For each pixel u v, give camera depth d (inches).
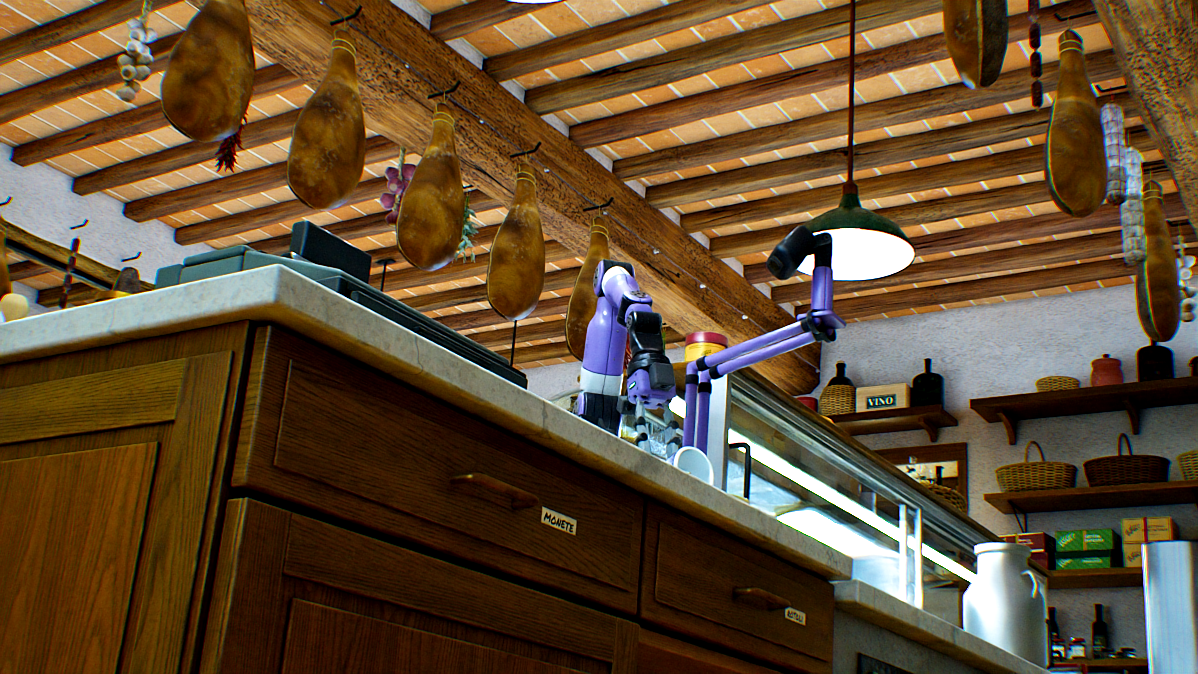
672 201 236.36
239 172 245.14
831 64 196.41
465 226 215.64
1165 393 244.66
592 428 64.22
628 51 198.48
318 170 161.93
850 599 87.97
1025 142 214.43
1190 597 142.04
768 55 191.54
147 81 217.07
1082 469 255.73
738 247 252.62
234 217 262.01
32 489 53.22
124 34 204.42
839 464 119.35
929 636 98.03
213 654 45.72
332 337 51.07
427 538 55.18
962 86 199.15
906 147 214.30
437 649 54.63
